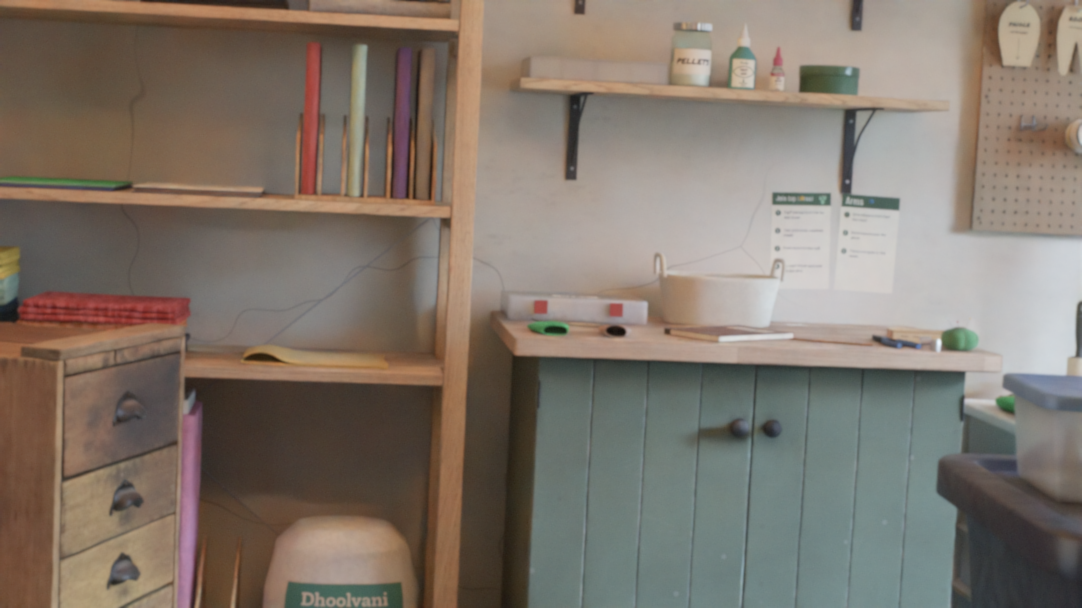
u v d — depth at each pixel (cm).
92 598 269.1
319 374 326.8
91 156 357.6
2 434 257.2
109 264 359.9
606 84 345.8
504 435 372.1
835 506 329.5
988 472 202.5
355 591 335.6
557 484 323.3
